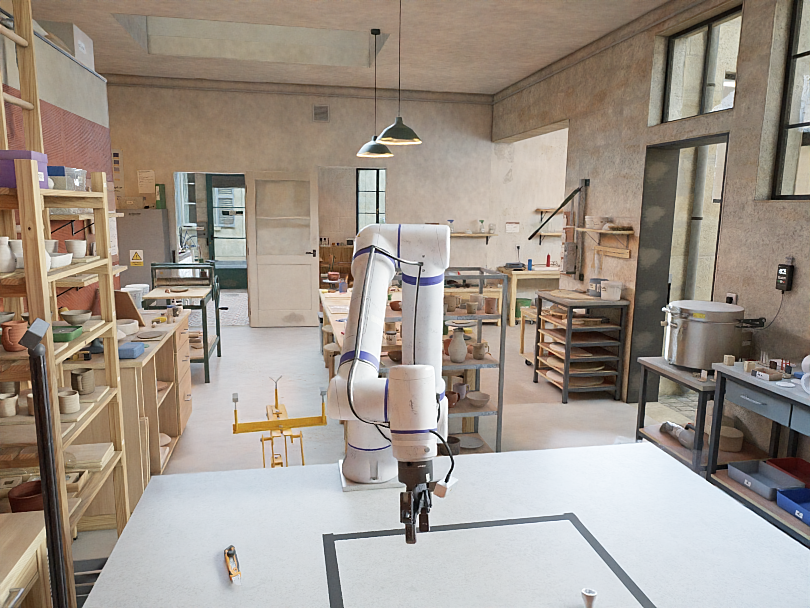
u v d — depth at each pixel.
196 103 7.591
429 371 1.239
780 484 3.188
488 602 1.406
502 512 1.821
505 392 5.428
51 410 1.792
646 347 5.108
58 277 1.851
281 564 1.543
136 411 2.985
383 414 1.343
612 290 5.073
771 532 1.729
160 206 7.413
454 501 1.885
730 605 1.407
